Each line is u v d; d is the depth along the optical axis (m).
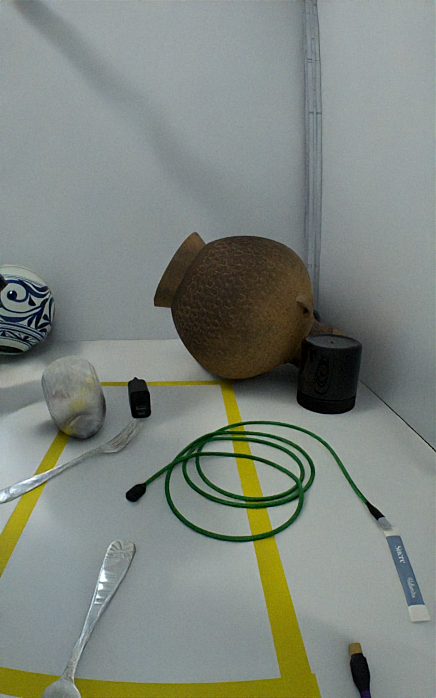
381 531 0.315
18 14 0.708
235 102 0.804
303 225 0.888
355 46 0.572
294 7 0.737
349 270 0.714
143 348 0.875
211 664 0.203
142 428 0.518
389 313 0.565
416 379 0.490
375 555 0.288
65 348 0.877
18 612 0.231
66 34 0.735
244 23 0.748
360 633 0.217
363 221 0.638
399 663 0.189
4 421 0.523
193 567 0.287
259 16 0.743
